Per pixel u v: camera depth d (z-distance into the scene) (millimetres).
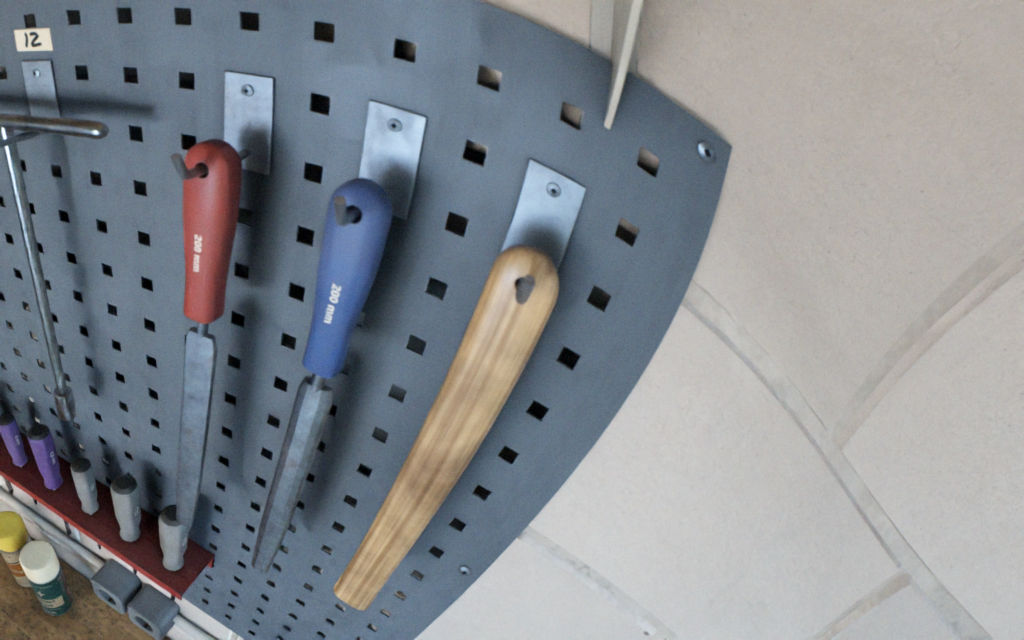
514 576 331
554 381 205
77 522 641
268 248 279
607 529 245
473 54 126
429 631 450
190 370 333
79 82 265
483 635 397
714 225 92
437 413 222
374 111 178
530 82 117
